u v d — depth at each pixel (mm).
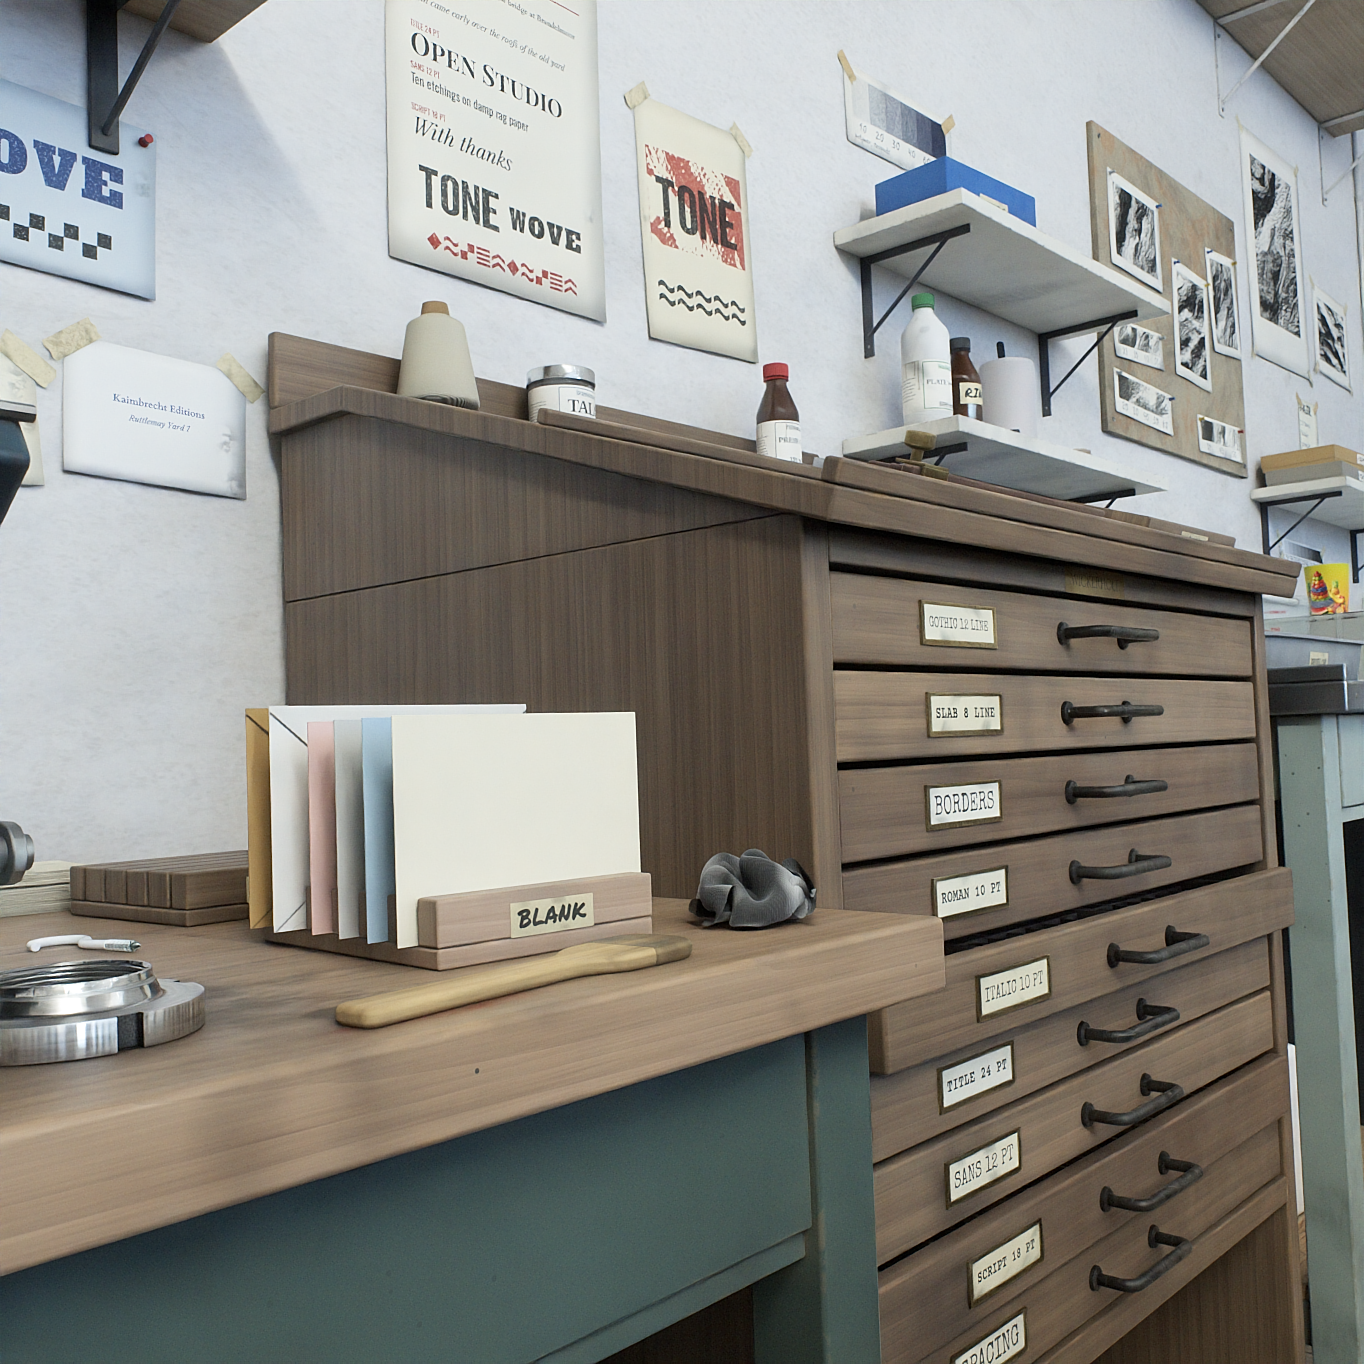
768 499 813
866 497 804
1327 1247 1453
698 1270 618
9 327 1057
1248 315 3176
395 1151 454
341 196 1296
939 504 866
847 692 843
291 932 692
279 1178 421
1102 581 1116
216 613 1174
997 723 979
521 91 1475
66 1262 410
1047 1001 955
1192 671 1259
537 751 662
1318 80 3428
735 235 1742
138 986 476
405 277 1347
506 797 647
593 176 1552
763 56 1814
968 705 950
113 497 1111
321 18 1291
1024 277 2067
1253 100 3293
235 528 1192
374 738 629
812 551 818
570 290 1511
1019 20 2383
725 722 851
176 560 1149
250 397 1208
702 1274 620
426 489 1062
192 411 1165
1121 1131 1205
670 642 883
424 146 1370
